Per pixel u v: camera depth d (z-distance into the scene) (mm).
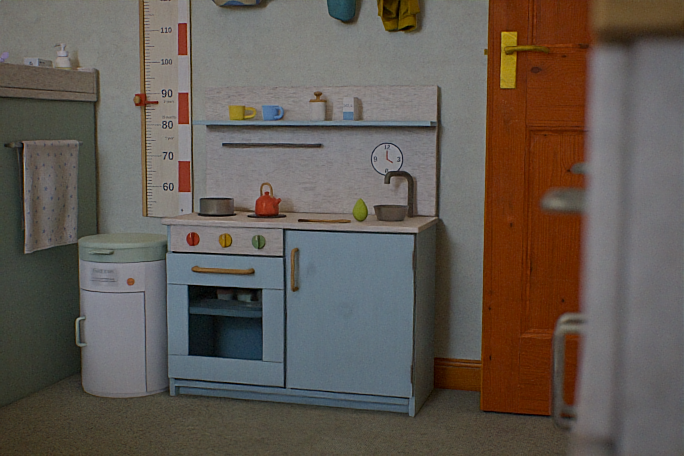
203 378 2780
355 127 2890
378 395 2670
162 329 2855
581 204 692
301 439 2443
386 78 2890
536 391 2630
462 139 2847
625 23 407
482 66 2810
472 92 2825
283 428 2532
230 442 2417
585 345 458
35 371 2861
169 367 2806
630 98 441
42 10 3177
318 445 2398
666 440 431
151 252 2801
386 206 2786
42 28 3184
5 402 2721
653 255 424
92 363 2824
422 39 2849
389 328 2614
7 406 2719
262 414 2655
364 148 2889
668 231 422
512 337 2630
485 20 2794
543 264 2602
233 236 2712
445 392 2884
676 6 400
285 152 2958
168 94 3071
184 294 2769
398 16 2831
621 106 441
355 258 2619
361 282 2622
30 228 2732
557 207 698
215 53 3029
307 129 2931
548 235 2591
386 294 2606
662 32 409
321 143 2924
